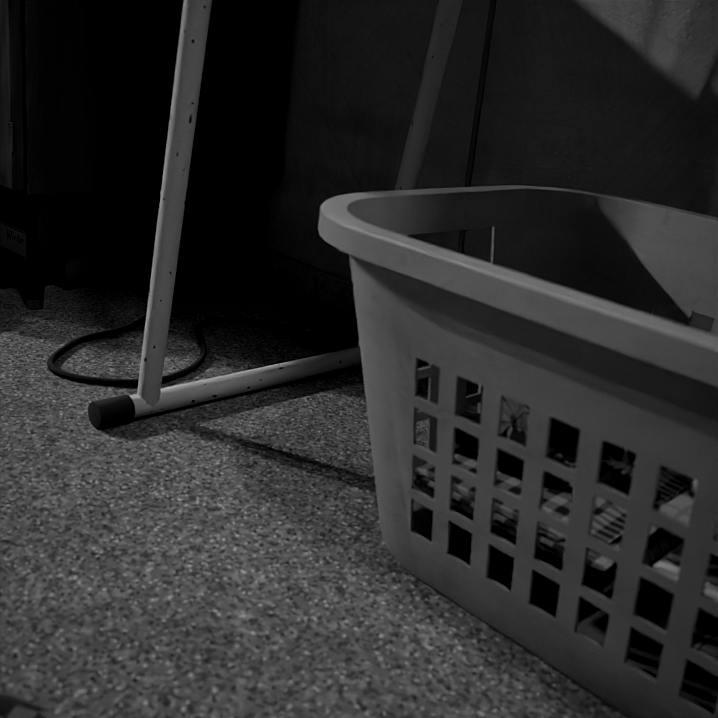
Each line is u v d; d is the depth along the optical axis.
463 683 0.541
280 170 1.283
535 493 0.525
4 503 0.672
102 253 1.198
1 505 0.669
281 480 0.755
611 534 0.586
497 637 0.587
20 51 0.963
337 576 0.632
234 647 0.548
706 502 0.441
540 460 0.513
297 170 1.256
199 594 0.594
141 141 1.096
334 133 1.191
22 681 0.501
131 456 0.765
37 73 0.981
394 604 0.608
